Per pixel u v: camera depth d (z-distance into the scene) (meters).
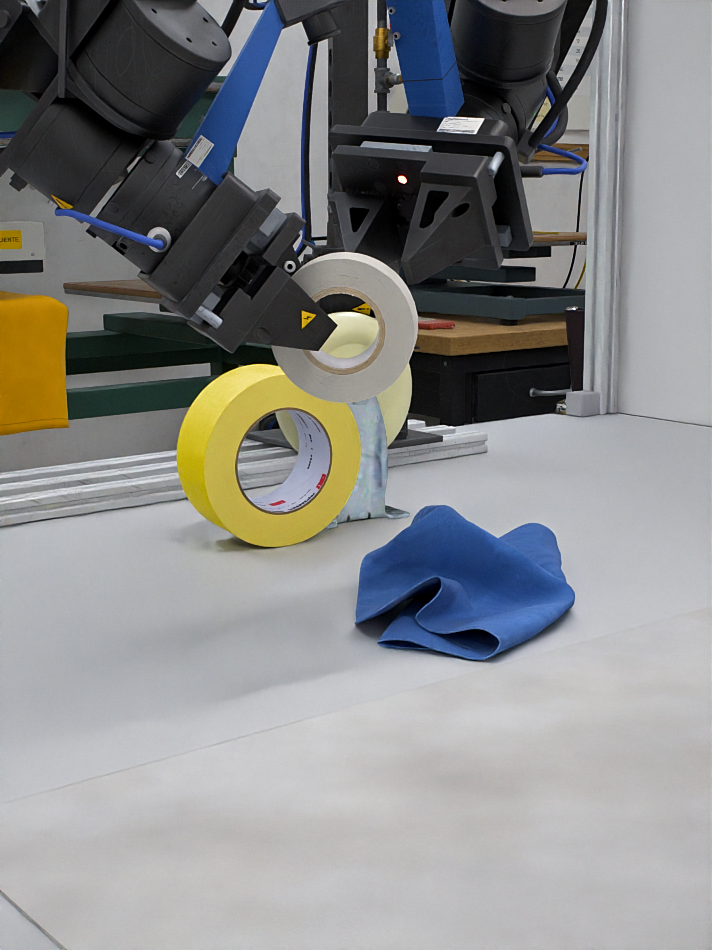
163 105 0.635
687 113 1.559
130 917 0.509
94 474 1.233
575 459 1.396
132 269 3.402
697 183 1.560
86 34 0.628
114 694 0.743
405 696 0.732
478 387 3.095
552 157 4.148
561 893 0.524
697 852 0.556
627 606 0.896
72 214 0.649
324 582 0.956
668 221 1.598
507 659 0.795
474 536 0.895
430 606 0.832
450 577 0.911
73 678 0.768
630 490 1.248
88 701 0.733
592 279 1.660
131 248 0.672
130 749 0.669
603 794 0.611
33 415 2.369
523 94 0.785
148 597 0.923
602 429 1.574
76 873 0.542
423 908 0.514
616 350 1.676
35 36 0.660
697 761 0.645
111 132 0.652
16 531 1.108
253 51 0.664
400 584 0.915
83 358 3.129
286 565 1.001
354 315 1.117
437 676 0.768
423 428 1.461
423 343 3.051
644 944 0.488
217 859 0.553
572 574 0.973
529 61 0.752
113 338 3.033
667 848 0.560
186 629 0.854
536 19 0.727
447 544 0.902
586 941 0.490
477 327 3.196
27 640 0.835
